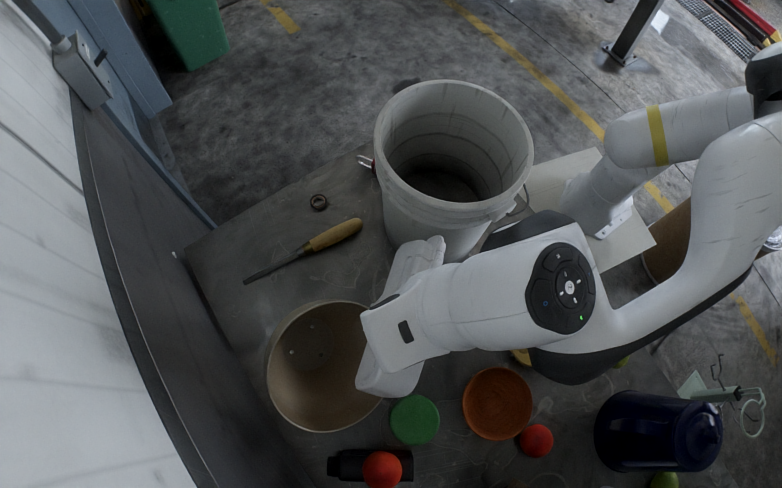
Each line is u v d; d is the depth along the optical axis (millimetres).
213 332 615
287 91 2007
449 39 2261
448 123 611
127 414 254
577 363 327
